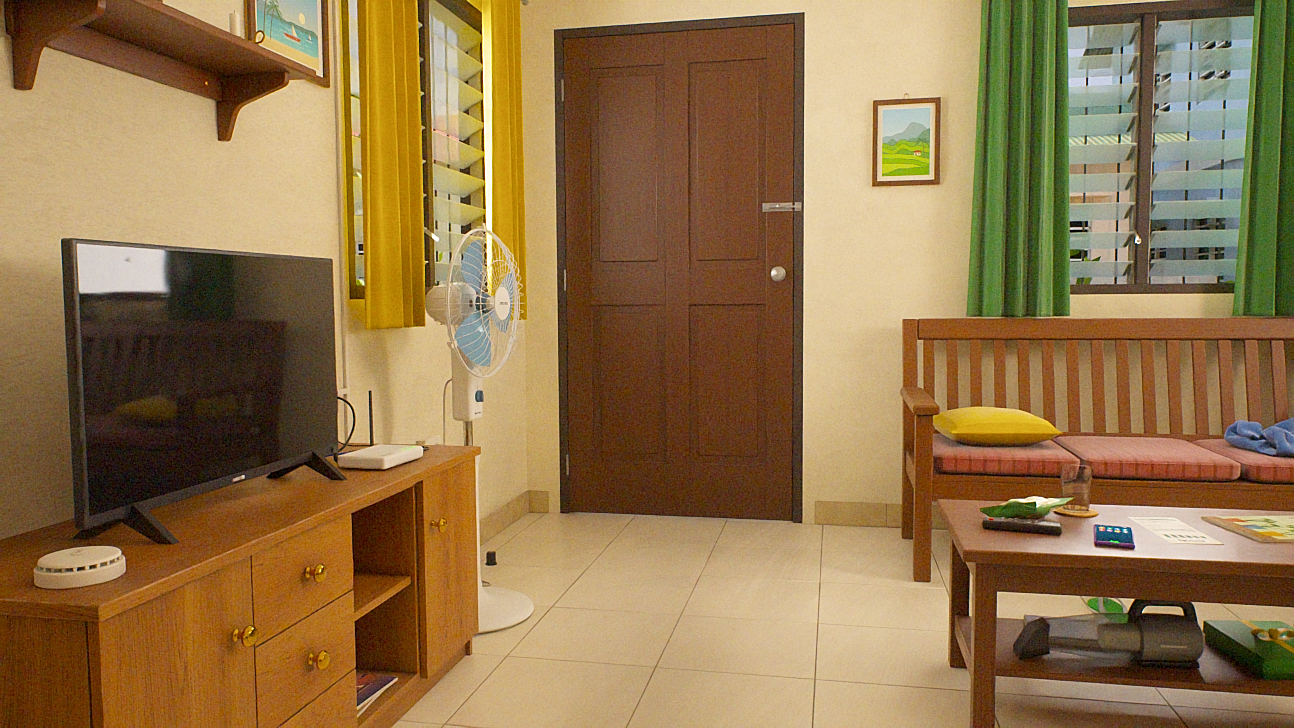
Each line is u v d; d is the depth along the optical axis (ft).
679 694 7.254
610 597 9.631
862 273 12.348
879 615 9.025
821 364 12.540
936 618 8.931
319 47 7.950
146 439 4.952
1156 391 11.711
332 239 8.230
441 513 7.304
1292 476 9.280
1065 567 6.294
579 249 13.118
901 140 12.104
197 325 5.343
